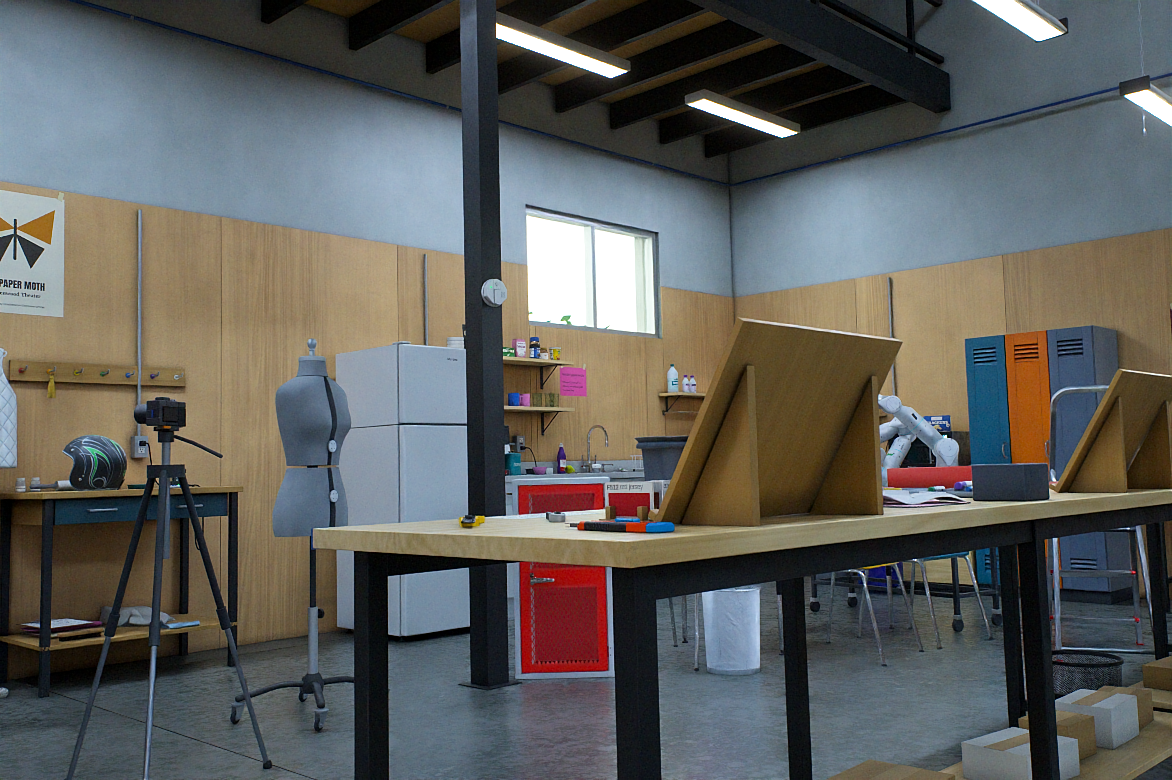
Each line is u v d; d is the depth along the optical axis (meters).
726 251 9.674
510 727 3.992
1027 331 7.826
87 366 5.608
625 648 1.318
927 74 8.068
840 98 8.589
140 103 5.944
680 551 1.330
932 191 8.396
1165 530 7.147
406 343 6.148
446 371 6.322
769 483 1.710
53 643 4.918
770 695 4.436
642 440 2.123
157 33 6.044
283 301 6.460
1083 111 7.629
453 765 3.501
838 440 1.792
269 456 6.321
